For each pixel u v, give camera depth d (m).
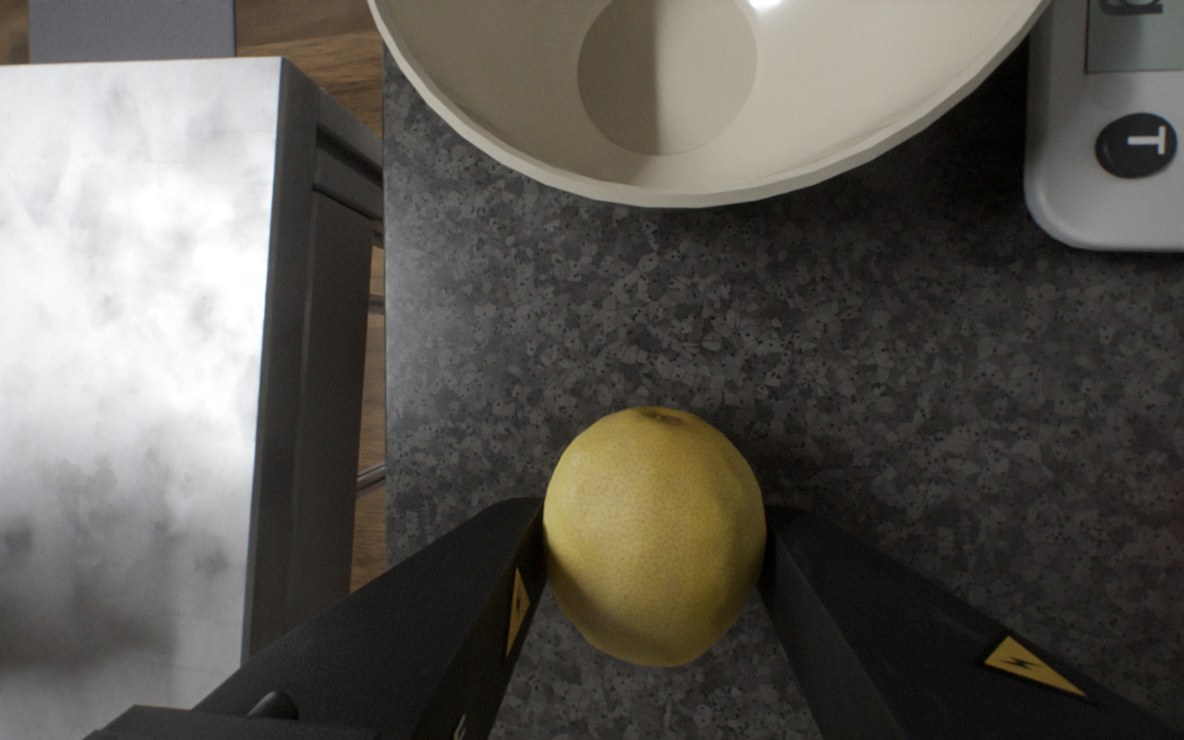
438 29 0.096
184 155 0.135
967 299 0.126
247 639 0.131
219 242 0.133
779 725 0.130
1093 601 0.120
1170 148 0.102
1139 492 0.119
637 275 0.138
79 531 0.138
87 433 0.138
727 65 0.129
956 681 0.052
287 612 0.149
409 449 0.148
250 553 0.130
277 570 0.140
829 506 0.130
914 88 0.077
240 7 1.190
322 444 0.160
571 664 0.139
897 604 0.066
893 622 0.062
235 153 0.133
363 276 0.178
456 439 0.145
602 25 0.134
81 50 1.253
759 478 0.132
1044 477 0.122
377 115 1.130
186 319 0.134
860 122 0.085
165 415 0.135
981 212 0.126
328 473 0.164
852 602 0.067
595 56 0.134
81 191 0.140
